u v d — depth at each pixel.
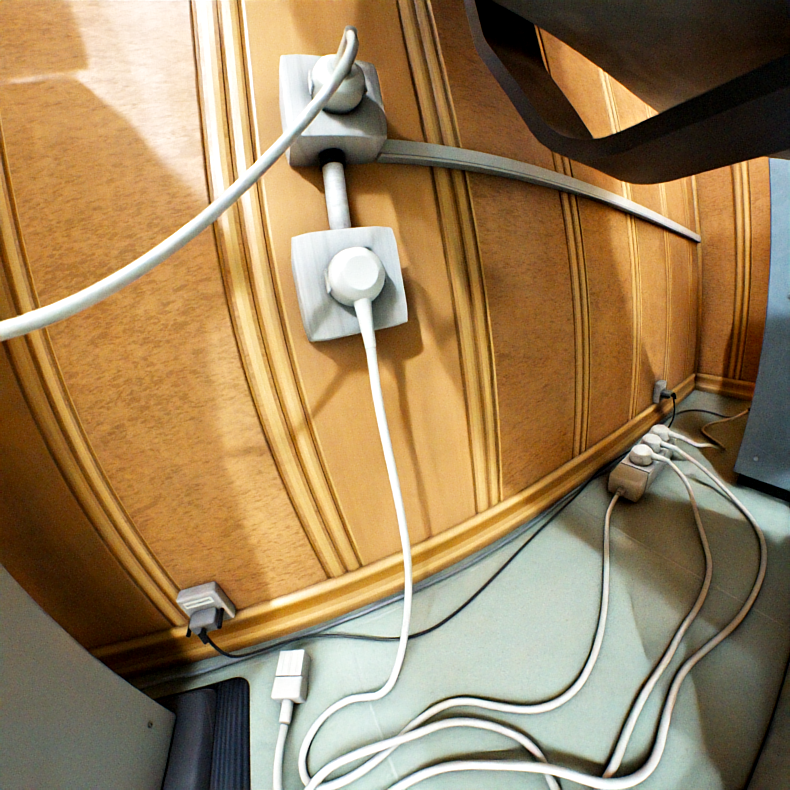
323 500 0.277
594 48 0.075
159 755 0.114
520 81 0.107
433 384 0.301
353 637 0.271
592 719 0.150
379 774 0.138
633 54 0.066
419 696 0.203
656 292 0.496
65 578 0.161
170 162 0.145
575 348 0.397
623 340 0.458
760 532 0.238
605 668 0.187
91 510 0.171
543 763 0.124
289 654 0.236
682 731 0.115
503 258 0.303
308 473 0.265
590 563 0.311
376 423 0.284
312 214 0.209
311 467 0.264
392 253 0.206
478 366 0.325
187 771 0.114
